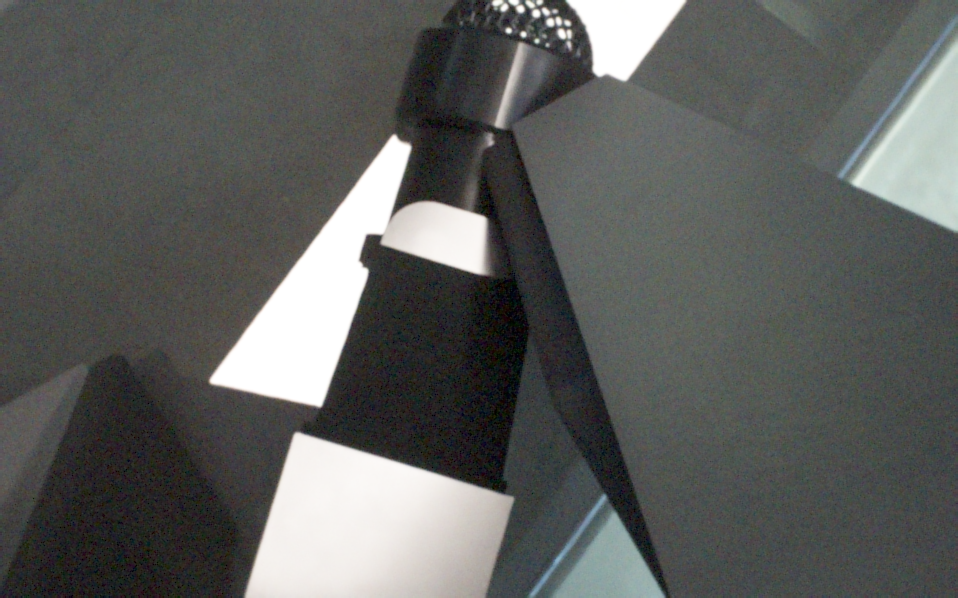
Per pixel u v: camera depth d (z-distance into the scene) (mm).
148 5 301
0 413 85
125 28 301
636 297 52
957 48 106
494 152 82
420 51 88
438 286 72
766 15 282
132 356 300
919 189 106
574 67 87
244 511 300
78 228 300
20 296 299
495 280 74
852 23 322
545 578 105
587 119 76
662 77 305
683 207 57
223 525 87
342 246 302
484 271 79
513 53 86
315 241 302
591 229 61
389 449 62
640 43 305
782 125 282
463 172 86
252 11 302
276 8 302
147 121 301
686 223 56
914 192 106
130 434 81
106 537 72
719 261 51
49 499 71
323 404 63
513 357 69
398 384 66
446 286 72
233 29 302
